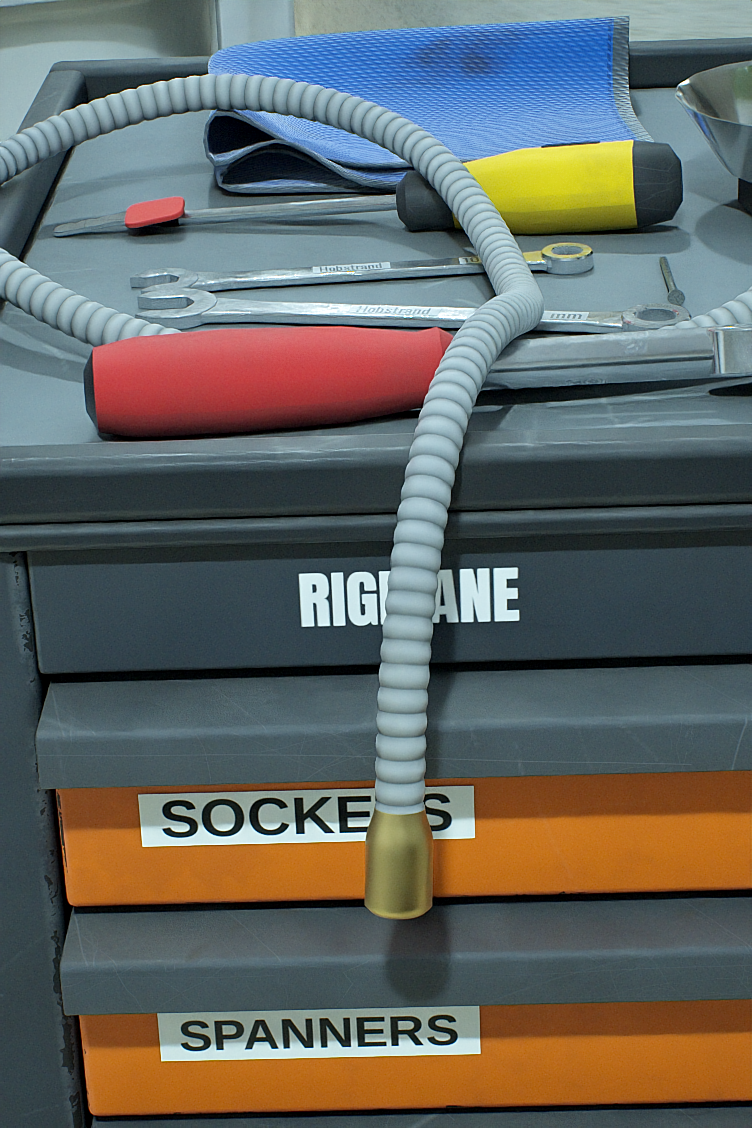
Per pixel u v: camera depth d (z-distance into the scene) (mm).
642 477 718
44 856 780
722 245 930
